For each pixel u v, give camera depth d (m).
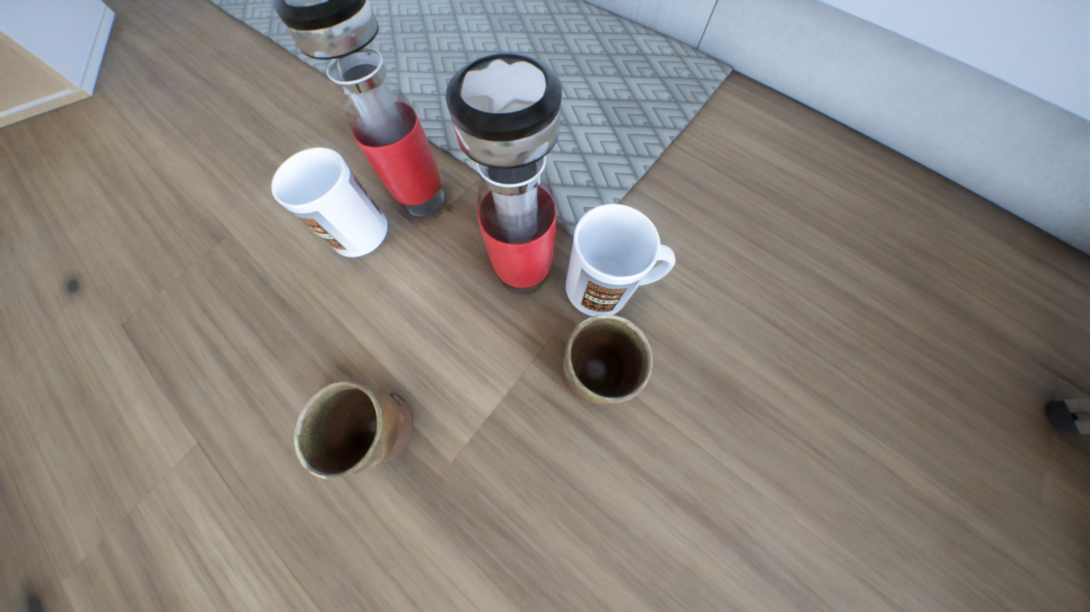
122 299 0.411
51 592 0.292
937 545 0.300
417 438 0.346
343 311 0.401
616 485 0.328
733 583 0.294
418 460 0.338
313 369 0.374
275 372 0.373
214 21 0.655
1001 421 0.341
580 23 0.605
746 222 0.442
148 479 0.331
